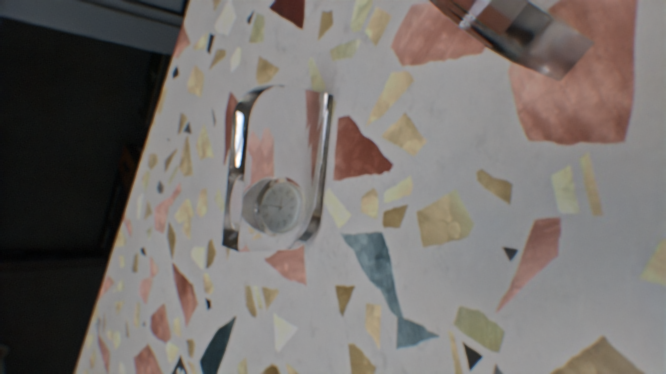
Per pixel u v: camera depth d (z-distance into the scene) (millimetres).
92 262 1493
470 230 242
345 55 313
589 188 202
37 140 1247
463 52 248
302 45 346
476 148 241
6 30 1070
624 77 194
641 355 186
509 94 229
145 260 541
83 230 1480
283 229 306
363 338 294
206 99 448
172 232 493
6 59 1103
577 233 205
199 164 454
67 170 1338
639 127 189
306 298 334
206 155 445
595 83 201
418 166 267
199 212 452
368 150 295
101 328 641
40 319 1594
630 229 190
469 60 246
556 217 211
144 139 1407
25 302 1523
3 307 1491
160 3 674
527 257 220
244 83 401
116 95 1287
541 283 215
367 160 296
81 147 1320
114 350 604
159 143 523
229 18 422
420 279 264
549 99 215
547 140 215
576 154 206
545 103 216
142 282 545
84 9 609
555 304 211
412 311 267
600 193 199
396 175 278
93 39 1175
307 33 342
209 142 442
